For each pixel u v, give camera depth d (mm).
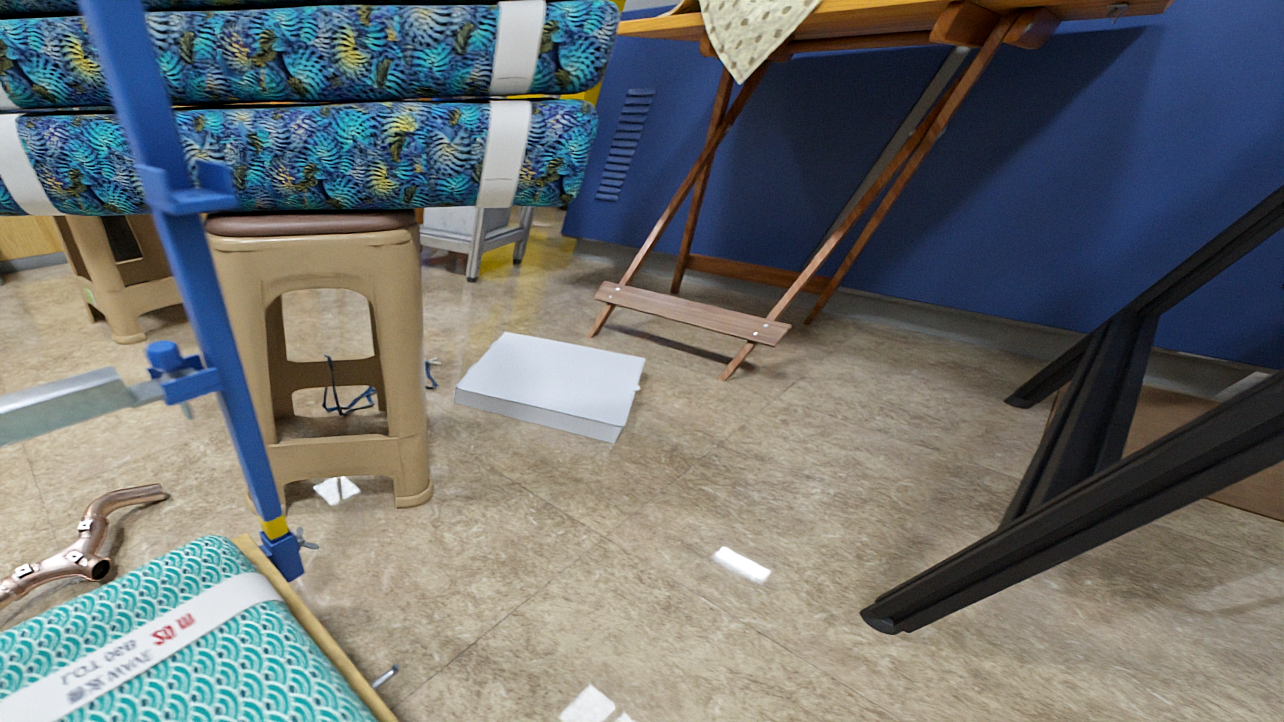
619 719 519
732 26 775
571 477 846
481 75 403
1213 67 830
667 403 1038
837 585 652
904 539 715
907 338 1275
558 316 1453
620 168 1632
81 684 299
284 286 525
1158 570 660
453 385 1123
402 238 503
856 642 585
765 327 1042
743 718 517
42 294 1731
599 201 1744
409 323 573
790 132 1274
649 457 887
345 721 281
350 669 383
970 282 1158
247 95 421
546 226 2429
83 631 332
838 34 1023
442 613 630
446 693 546
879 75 1114
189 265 270
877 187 923
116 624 337
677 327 1367
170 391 305
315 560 707
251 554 483
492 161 436
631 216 1684
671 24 842
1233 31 805
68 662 312
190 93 419
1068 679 543
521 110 413
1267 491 773
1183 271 782
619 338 1315
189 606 343
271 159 442
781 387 1082
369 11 377
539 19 375
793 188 1322
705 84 1361
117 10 192
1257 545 691
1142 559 675
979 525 734
